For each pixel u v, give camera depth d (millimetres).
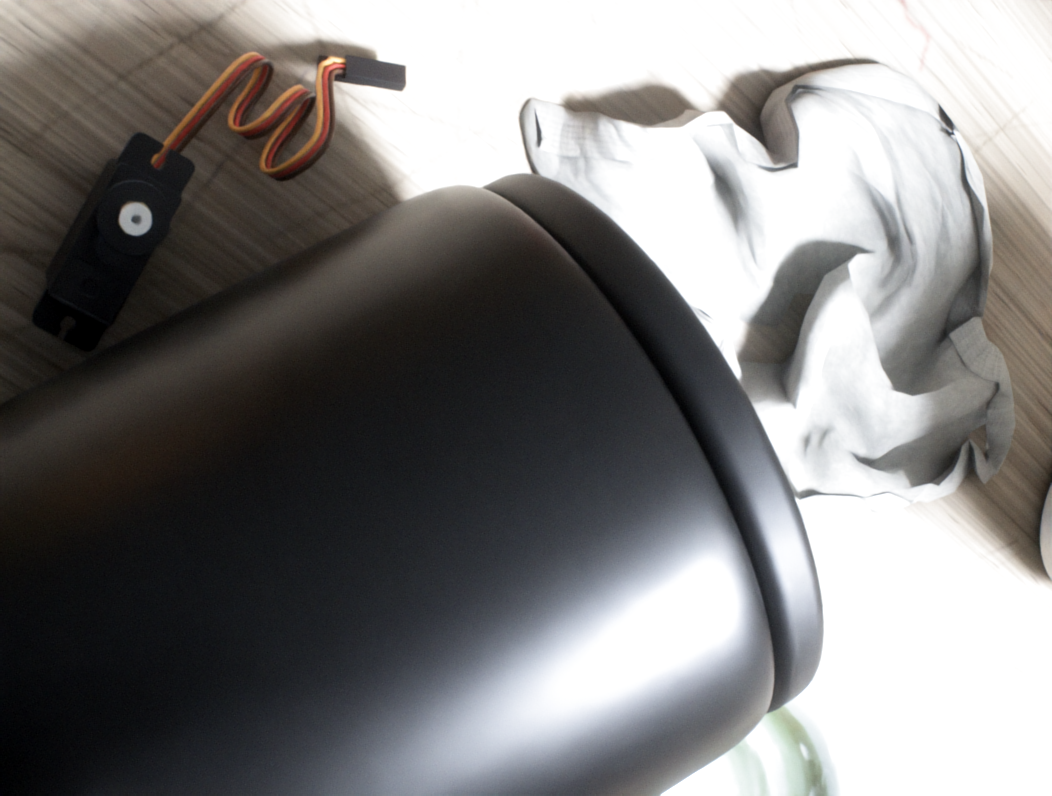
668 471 124
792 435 230
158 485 118
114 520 116
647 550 123
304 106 178
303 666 113
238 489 117
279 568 115
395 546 117
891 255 226
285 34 178
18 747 107
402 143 189
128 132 172
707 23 205
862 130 214
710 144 201
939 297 229
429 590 117
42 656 109
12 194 168
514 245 133
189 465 119
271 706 112
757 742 230
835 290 215
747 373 222
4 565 113
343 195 187
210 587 113
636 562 123
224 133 178
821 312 214
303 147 169
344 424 121
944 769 271
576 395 124
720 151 202
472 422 122
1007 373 247
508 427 122
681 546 125
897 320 227
